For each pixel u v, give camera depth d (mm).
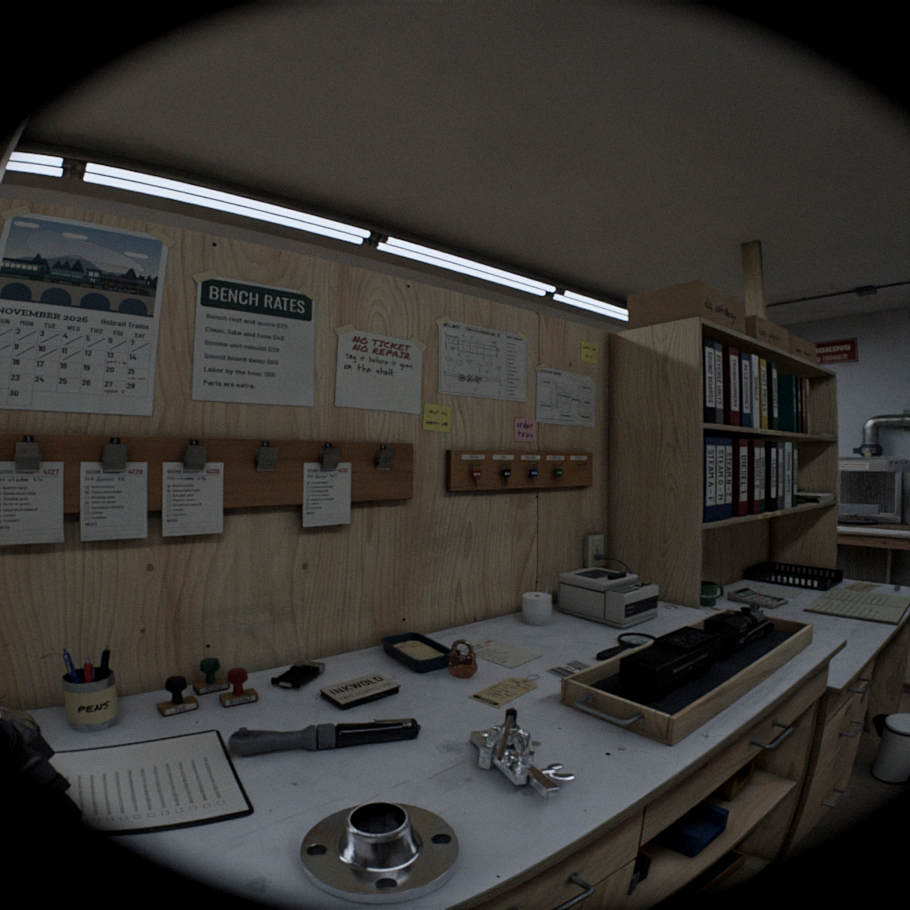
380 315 1104
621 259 2769
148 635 815
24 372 713
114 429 795
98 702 663
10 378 701
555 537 1441
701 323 1402
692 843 848
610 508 1584
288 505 975
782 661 939
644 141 1652
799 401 1925
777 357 1837
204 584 877
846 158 1635
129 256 802
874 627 1481
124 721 697
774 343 1805
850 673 1152
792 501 1856
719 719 745
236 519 915
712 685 836
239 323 919
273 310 959
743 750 793
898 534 2837
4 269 688
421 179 1950
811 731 1093
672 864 830
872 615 1575
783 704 899
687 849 853
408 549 1140
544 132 1623
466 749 676
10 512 684
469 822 516
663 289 1536
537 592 1294
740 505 1556
